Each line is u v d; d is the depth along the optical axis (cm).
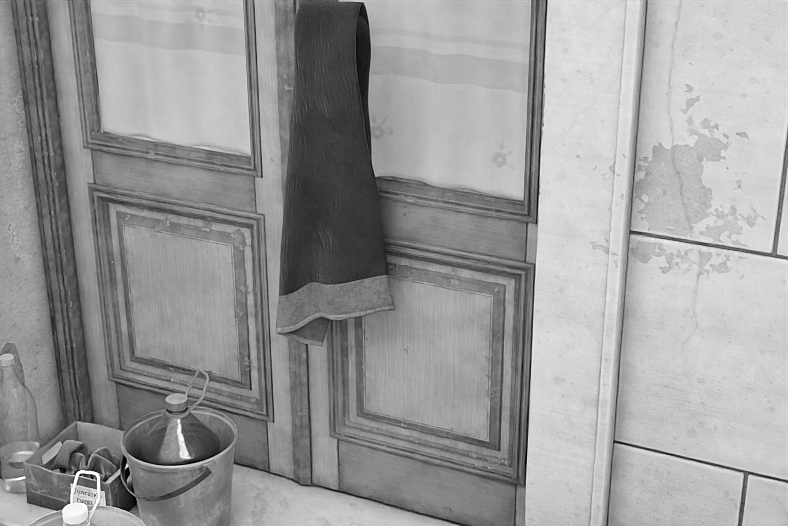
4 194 302.6
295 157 265.5
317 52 256.9
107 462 313.7
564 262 216.8
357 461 304.9
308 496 310.3
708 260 208.7
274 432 312.9
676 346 216.9
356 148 262.1
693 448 222.7
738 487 221.7
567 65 203.6
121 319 322.7
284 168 281.5
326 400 302.0
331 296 276.0
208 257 301.6
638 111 205.2
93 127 302.6
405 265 279.7
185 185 296.5
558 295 219.6
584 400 225.1
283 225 272.4
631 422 226.2
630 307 217.9
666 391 220.9
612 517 235.3
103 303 321.2
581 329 220.1
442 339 281.4
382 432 299.2
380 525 299.4
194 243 301.9
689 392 219.0
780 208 201.0
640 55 199.7
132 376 326.6
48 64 298.4
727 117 198.6
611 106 202.9
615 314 215.6
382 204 275.1
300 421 306.1
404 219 274.1
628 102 200.8
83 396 332.9
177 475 280.8
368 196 266.0
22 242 311.4
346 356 295.7
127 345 325.1
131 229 308.8
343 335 293.4
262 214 289.8
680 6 195.4
